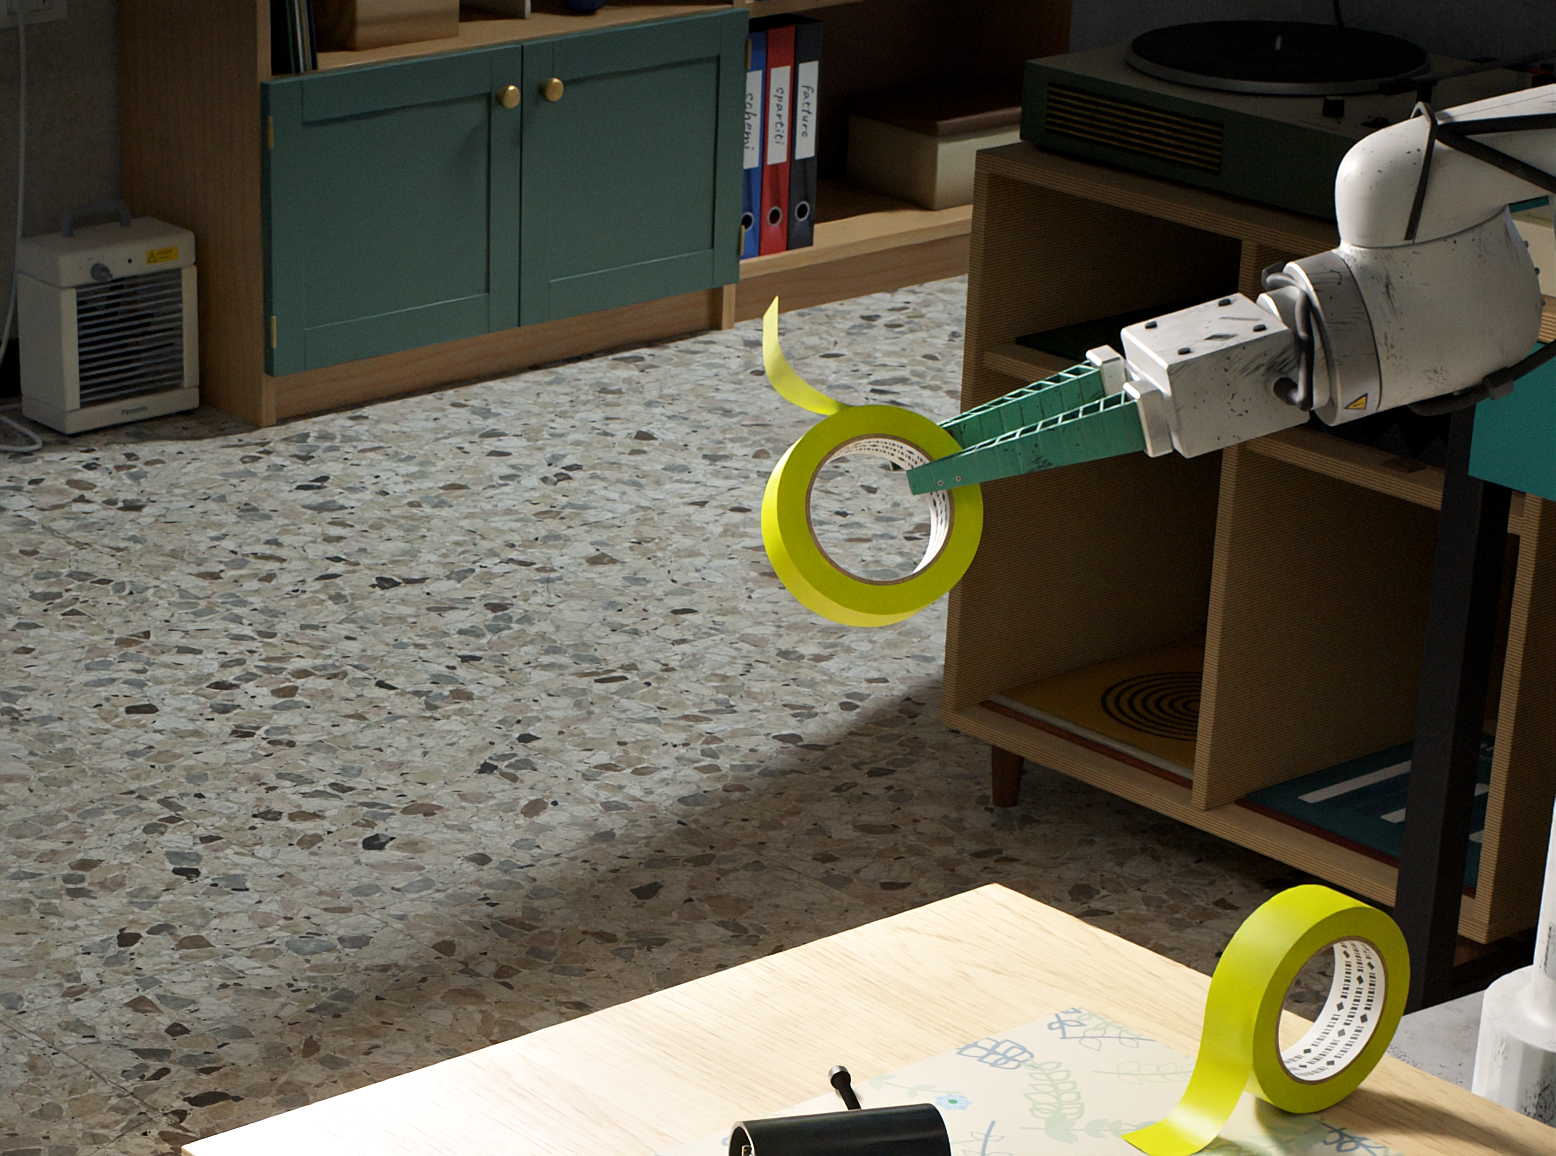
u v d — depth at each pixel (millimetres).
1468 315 1867
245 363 5358
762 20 5747
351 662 4562
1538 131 1830
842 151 6241
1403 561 3951
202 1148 1814
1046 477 4103
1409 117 3660
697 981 1977
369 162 5293
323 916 3923
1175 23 4242
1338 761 4000
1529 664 3557
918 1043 1915
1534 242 3110
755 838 4104
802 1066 1892
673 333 5772
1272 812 3891
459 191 5400
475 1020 3712
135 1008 3732
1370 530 3903
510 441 5317
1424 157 1837
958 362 5660
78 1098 3564
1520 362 1882
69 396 5291
